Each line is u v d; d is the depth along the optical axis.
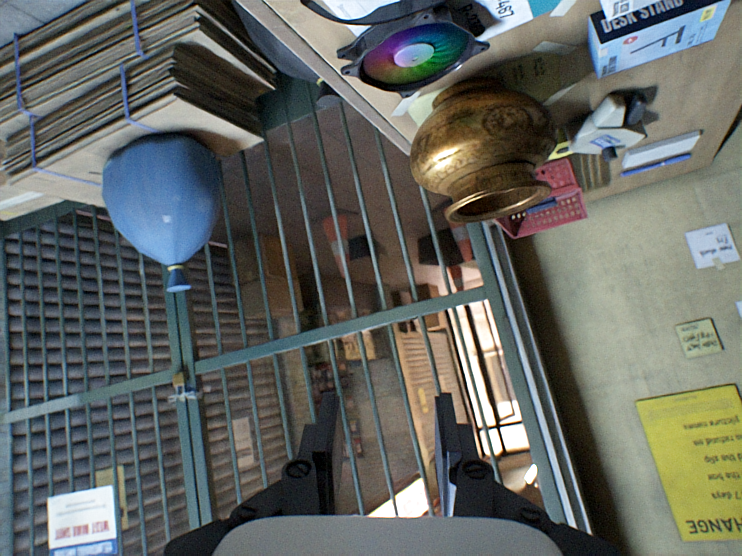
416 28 0.612
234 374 4.151
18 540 2.481
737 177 1.412
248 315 4.265
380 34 0.583
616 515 1.383
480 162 0.695
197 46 1.646
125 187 1.641
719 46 0.807
